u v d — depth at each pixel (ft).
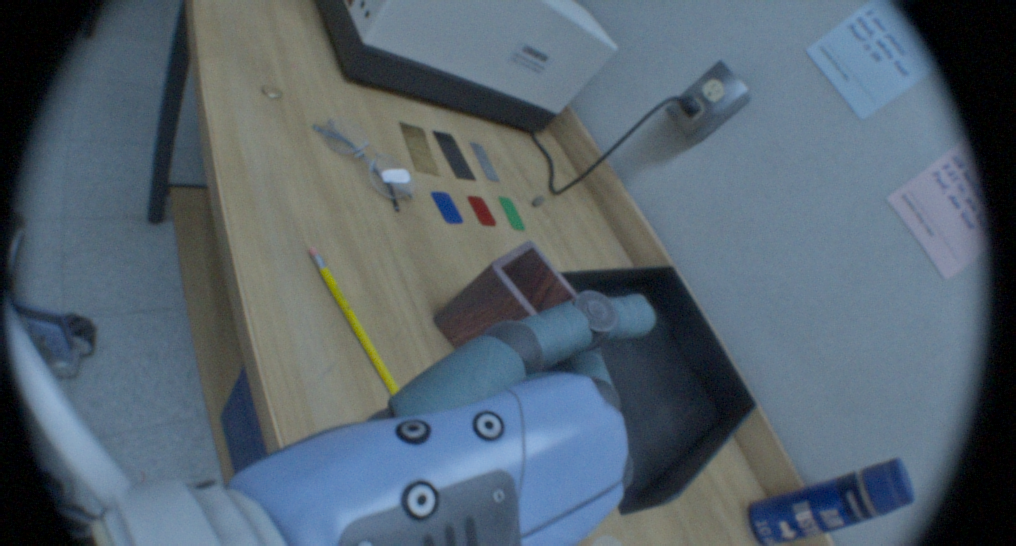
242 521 0.234
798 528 1.668
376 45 1.659
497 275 1.164
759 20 2.034
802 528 1.657
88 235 3.280
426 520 0.280
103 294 3.155
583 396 0.385
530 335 0.441
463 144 2.091
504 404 0.357
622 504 1.427
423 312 1.366
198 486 0.258
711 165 2.291
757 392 2.198
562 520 0.345
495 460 0.322
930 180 1.595
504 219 1.954
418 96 2.078
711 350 2.219
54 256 3.008
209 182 1.237
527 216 2.097
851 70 1.772
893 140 1.690
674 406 1.968
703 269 2.365
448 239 1.635
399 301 1.330
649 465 1.627
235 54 1.455
